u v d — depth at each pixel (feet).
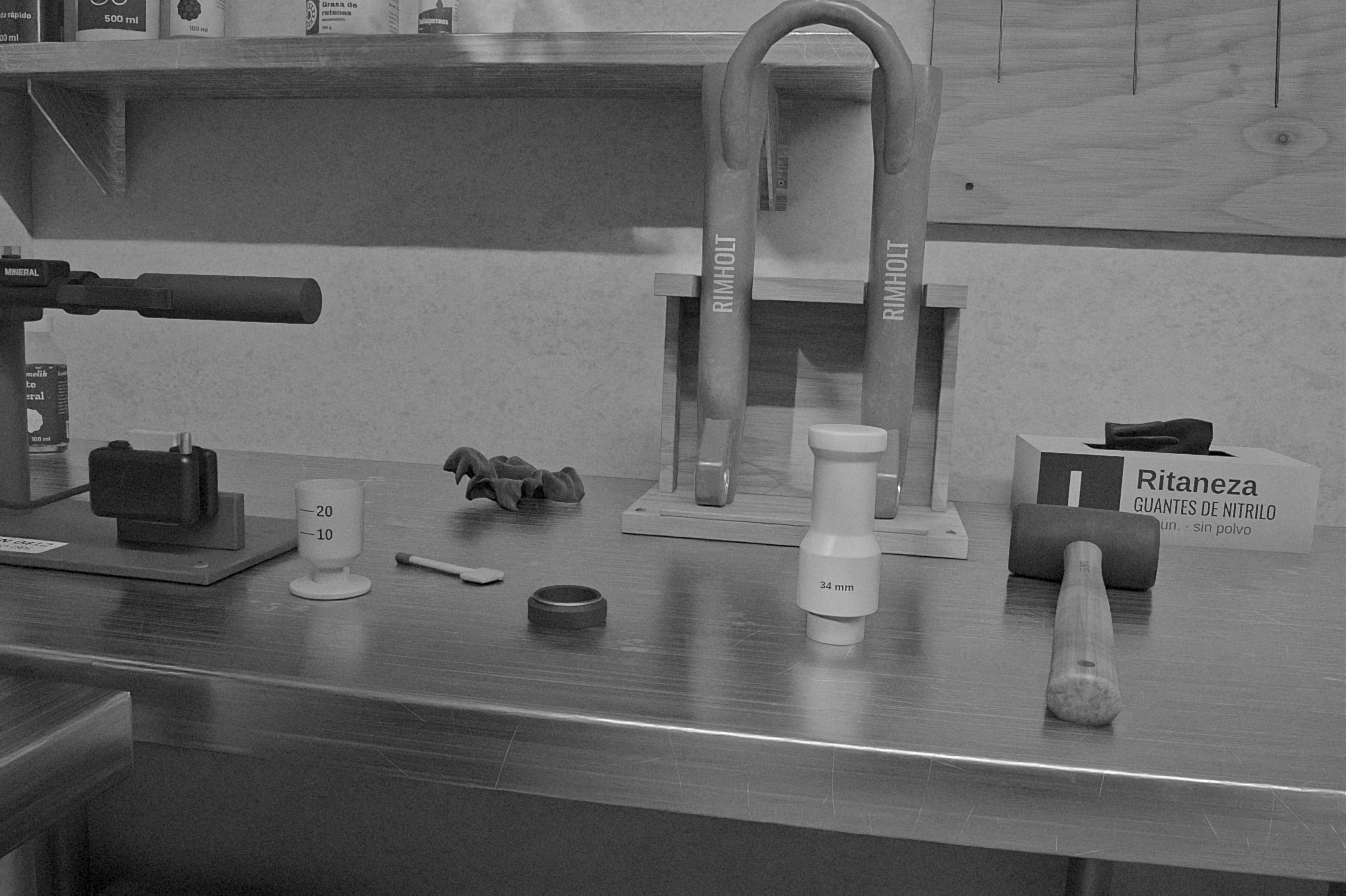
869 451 1.874
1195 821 1.424
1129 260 3.297
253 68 3.182
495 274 3.660
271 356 3.844
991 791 1.468
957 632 2.033
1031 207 3.273
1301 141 3.113
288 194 3.757
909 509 2.958
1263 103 3.119
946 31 3.253
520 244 3.631
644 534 2.764
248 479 3.293
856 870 3.696
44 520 2.514
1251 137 3.137
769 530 2.697
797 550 2.654
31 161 3.921
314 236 3.759
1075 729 1.576
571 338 3.640
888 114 2.632
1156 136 3.184
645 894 3.847
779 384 3.041
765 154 3.446
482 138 3.609
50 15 3.508
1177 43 3.141
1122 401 3.352
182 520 2.197
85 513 2.608
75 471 3.302
